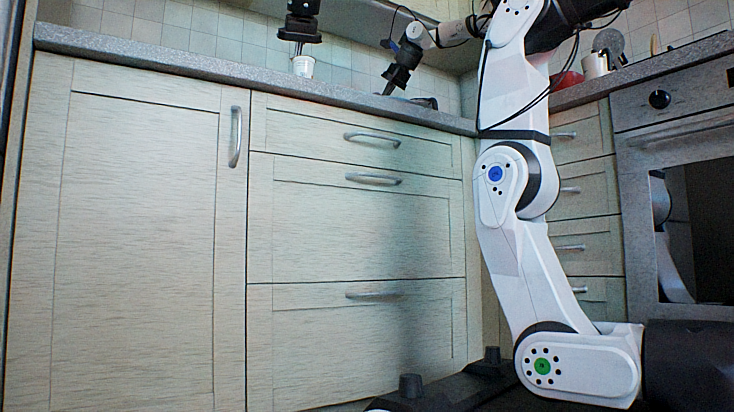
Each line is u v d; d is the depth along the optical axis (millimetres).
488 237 804
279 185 1008
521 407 806
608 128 1005
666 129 818
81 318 755
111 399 766
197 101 914
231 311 906
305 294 1005
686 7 1318
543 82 864
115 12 1354
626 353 611
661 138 827
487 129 833
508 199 767
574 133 1081
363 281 1105
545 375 687
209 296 892
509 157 772
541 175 770
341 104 1104
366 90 1897
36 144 737
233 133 951
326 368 1021
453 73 2225
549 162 827
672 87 857
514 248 773
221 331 889
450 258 1270
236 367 897
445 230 1282
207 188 915
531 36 820
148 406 793
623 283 954
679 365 575
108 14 1341
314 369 1003
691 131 778
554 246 1076
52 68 762
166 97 878
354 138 1139
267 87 988
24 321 699
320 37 1153
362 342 1083
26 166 725
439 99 2144
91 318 765
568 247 1044
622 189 946
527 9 771
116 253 802
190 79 910
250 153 969
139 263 824
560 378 669
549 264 780
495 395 882
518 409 796
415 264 1194
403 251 1186
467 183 1346
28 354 696
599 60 1164
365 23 1749
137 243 826
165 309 841
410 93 2040
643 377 622
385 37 1864
